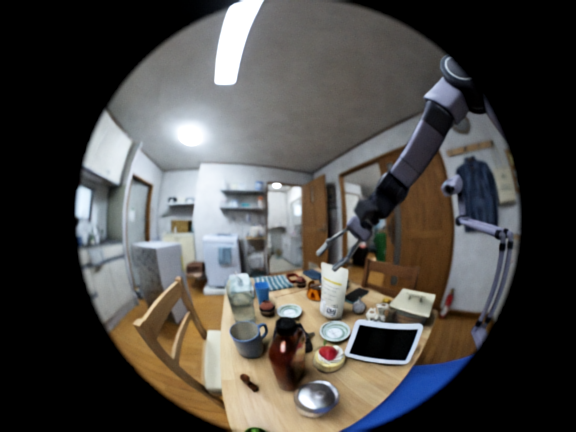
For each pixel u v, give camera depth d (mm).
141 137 597
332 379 116
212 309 1084
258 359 181
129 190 739
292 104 1050
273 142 1801
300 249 3208
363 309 362
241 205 2219
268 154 2164
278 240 4699
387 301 366
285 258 3842
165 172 1812
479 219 299
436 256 785
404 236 1200
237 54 306
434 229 843
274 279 766
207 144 1514
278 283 706
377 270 723
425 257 914
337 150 2040
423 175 931
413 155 132
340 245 2260
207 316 924
